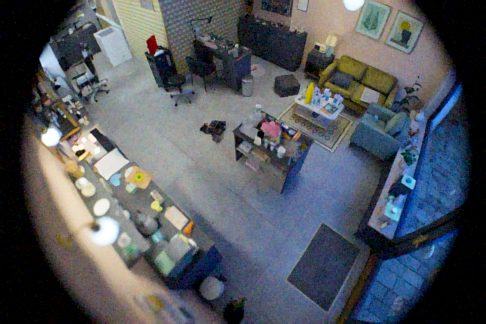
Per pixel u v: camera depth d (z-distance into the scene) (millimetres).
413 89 3150
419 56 2943
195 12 3691
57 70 3706
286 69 4723
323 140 3465
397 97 3666
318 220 2673
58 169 1329
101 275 778
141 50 4669
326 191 2918
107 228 835
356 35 3465
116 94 4250
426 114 3165
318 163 3199
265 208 2775
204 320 1435
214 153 3315
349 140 3472
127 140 3482
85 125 2485
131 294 871
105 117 3834
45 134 1142
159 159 3247
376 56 3466
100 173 2056
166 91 4262
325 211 2744
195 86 4349
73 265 642
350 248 2448
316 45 3974
